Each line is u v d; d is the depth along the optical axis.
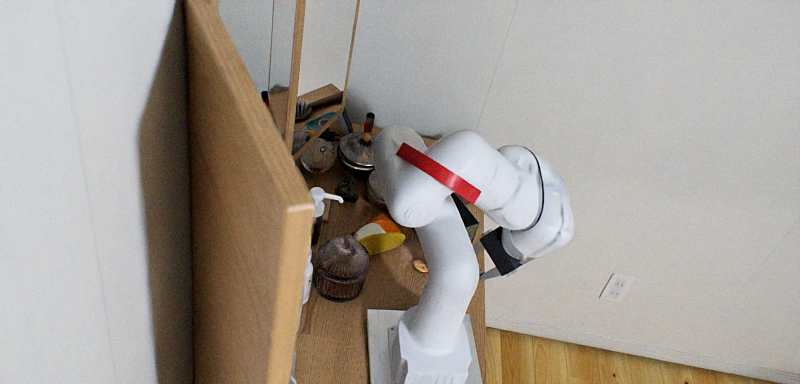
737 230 2.002
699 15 1.589
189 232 0.685
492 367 2.258
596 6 1.593
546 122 1.811
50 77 0.337
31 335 0.372
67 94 0.359
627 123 1.793
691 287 2.171
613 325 2.321
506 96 1.768
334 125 1.750
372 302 1.369
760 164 1.845
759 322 2.249
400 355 1.196
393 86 1.775
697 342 2.341
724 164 1.854
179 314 0.713
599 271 2.159
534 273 2.190
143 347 0.600
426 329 1.179
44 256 0.369
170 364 0.718
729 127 1.778
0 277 0.327
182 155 0.603
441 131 1.856
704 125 1.780
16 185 0.324
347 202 1.559
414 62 1.724
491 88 1.756
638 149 1.844
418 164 0.941
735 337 2.307
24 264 0.348
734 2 1.563
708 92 1.717
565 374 2.292
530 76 1.725
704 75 1.687
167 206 0.587
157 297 0.613
